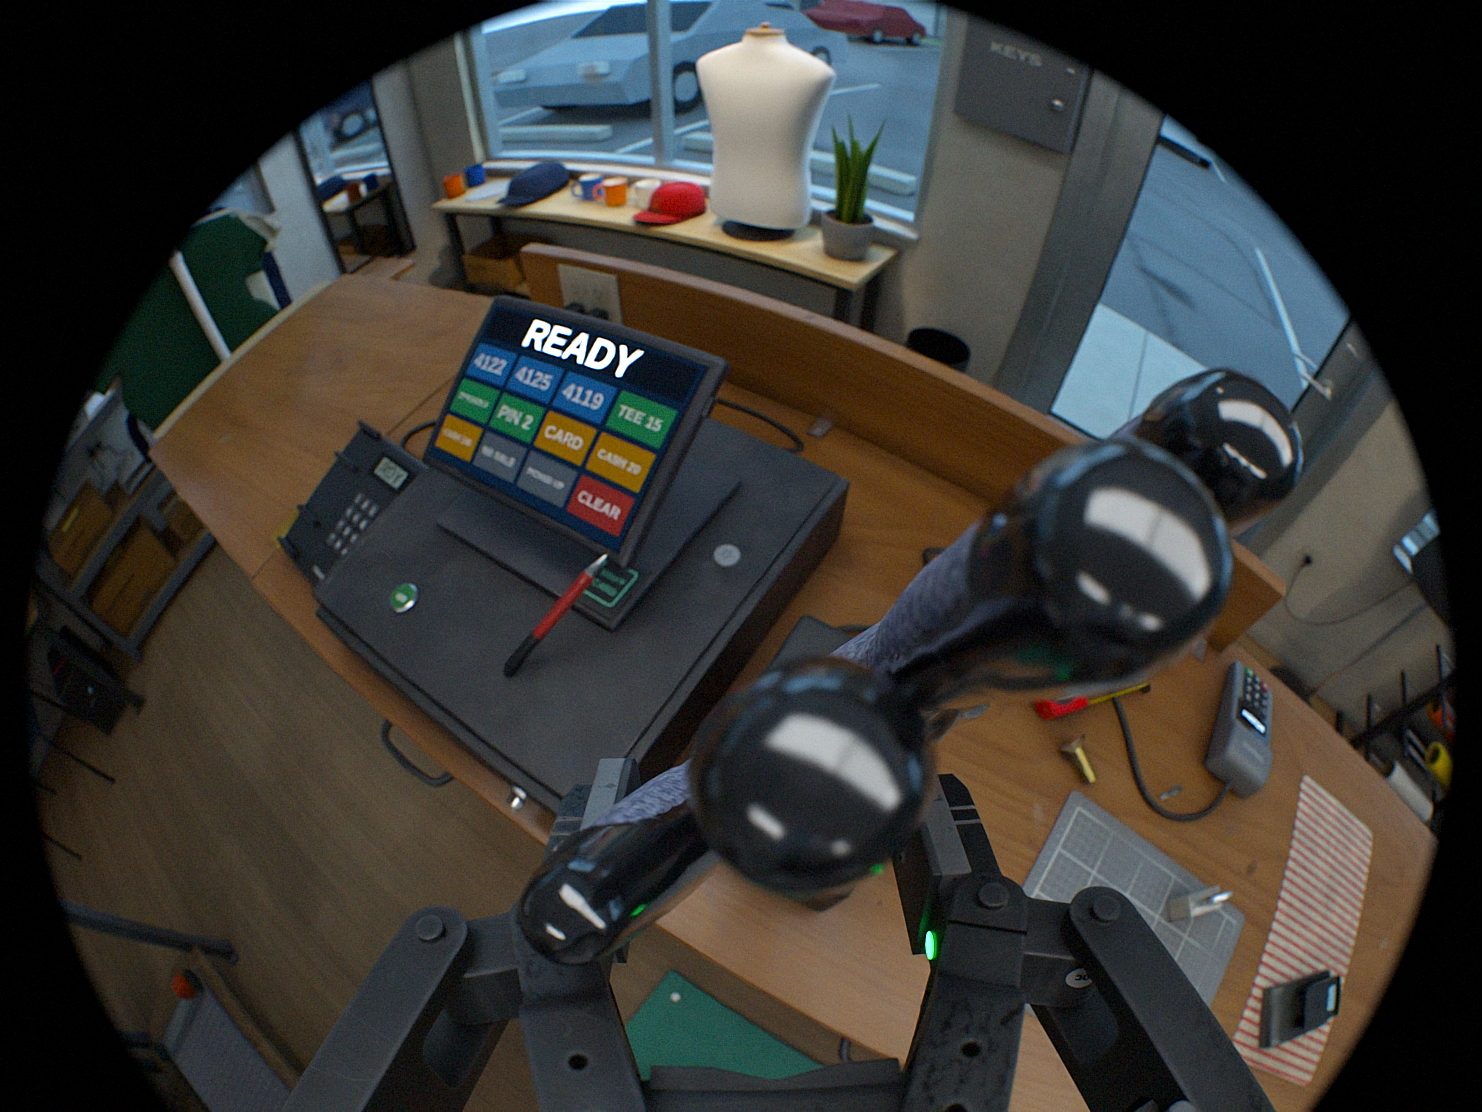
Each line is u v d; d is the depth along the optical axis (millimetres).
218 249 839
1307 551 1423
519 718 520
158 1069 1037
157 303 770
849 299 1571
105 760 1569
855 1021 511
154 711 1666
